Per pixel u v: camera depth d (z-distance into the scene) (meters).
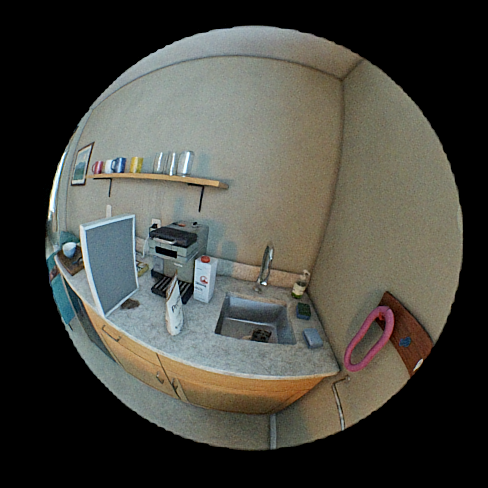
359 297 0.458
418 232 0.249
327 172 0.796
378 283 0.382
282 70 0.612
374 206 0.463
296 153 0.776
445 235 0.141
